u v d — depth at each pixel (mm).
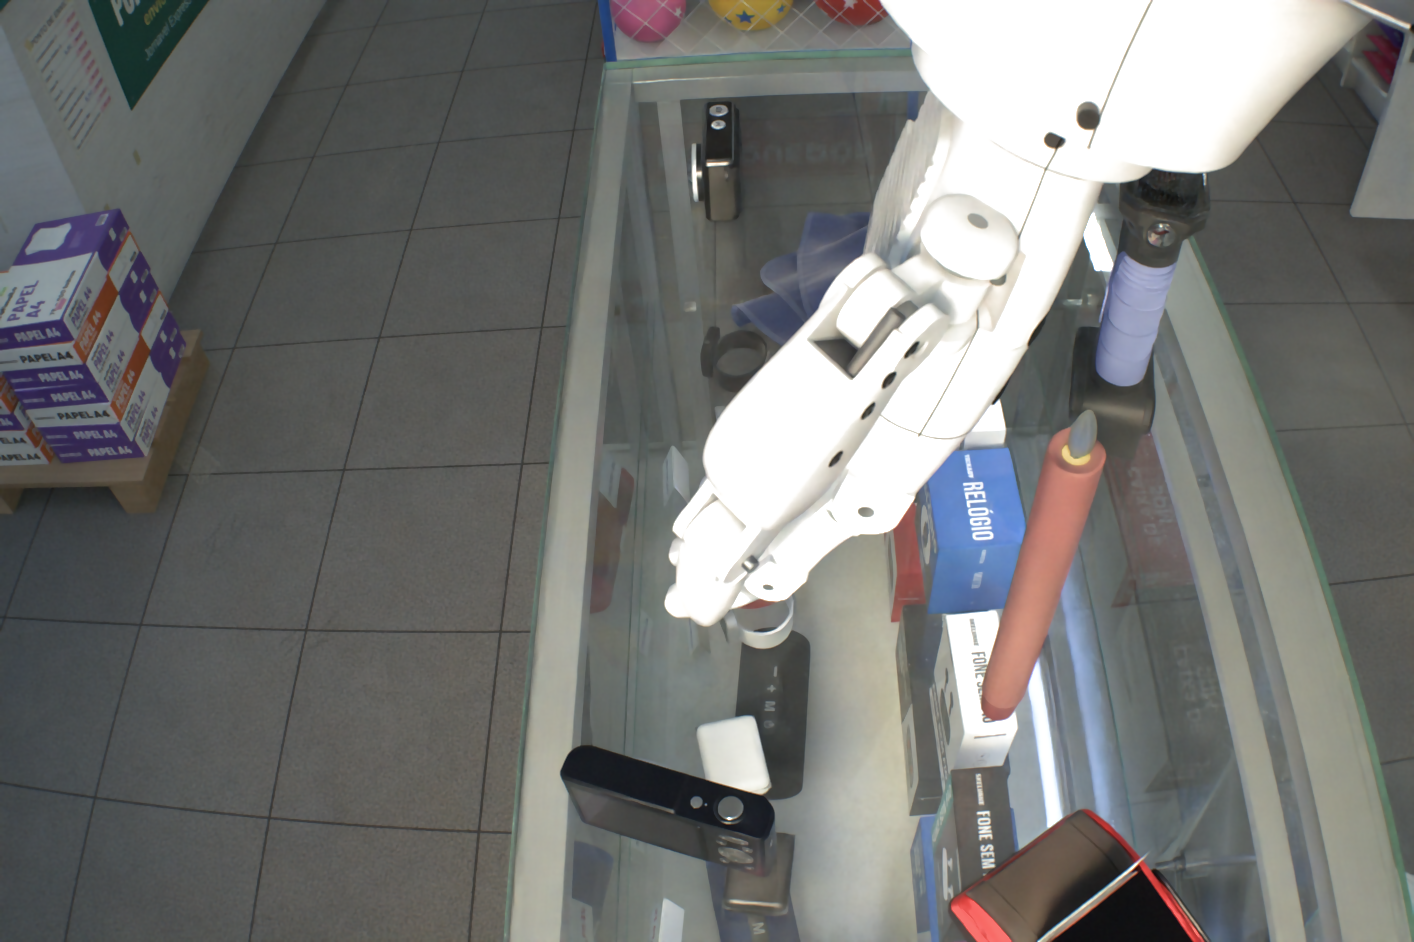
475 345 2171
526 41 2952
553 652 586
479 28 3033
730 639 860
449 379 2116
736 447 189
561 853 511
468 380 2110
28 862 1479
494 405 2063
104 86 2032
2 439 1861
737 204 782
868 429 195
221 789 1574
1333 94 2611
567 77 2802
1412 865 1319
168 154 2337
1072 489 384
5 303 1685
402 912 1440
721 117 789
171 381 2028
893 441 230
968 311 198
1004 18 163
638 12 2054
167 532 1918
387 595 1802
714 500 208
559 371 2107
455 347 2172
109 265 1791
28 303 1676
